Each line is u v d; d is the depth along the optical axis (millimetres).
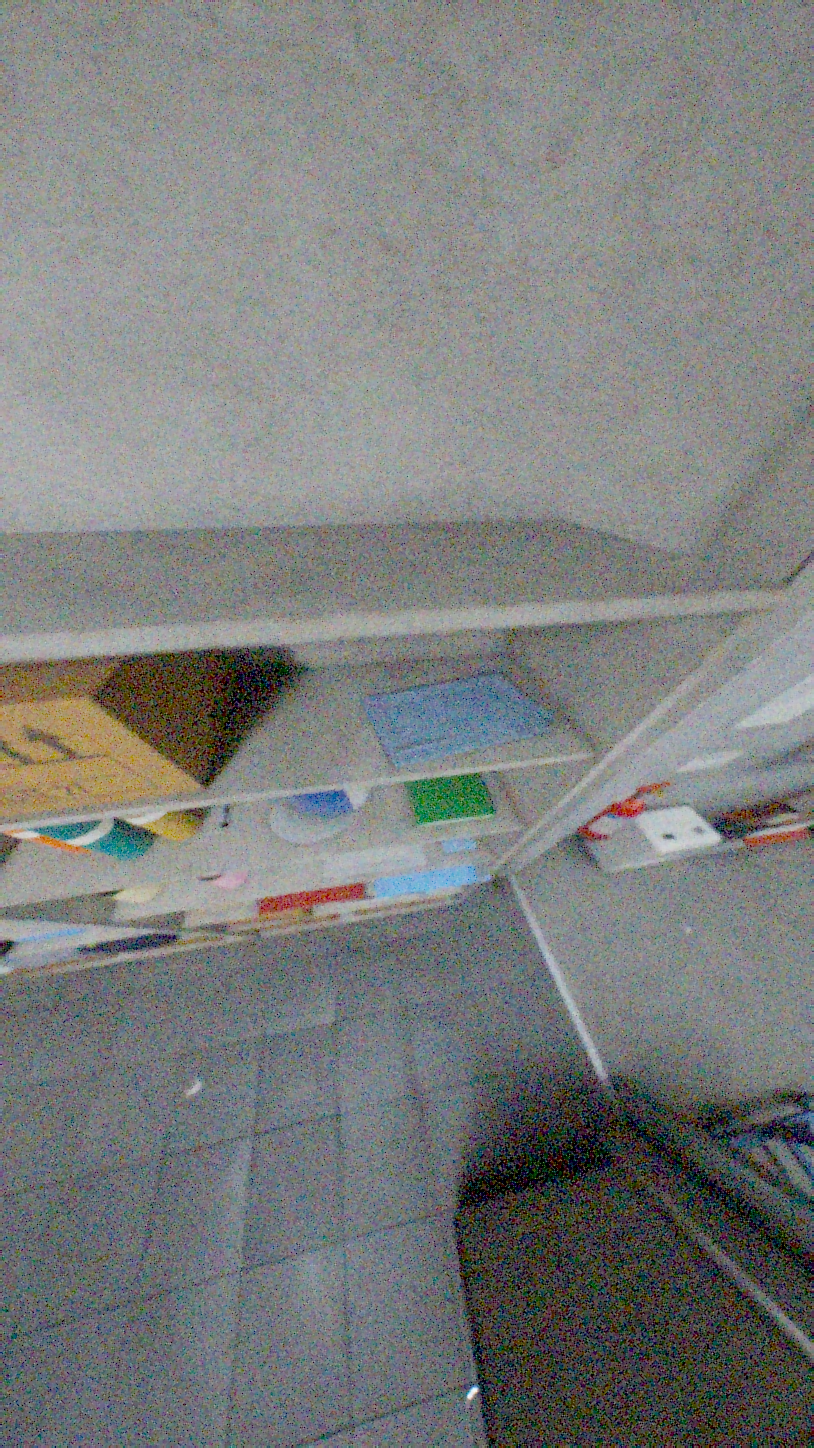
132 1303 927
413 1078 1257
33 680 240
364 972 1510
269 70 185
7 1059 1295
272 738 415
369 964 1534
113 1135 1152
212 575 228
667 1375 567
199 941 1407
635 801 1231
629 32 191
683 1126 923
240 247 228
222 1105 1205
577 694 418
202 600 191
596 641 368
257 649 501
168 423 293
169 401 283
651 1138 1073
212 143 199
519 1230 890
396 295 255
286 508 361
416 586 211
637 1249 783
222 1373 856
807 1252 649
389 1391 840
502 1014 1399
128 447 302
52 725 237
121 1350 878
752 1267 660
